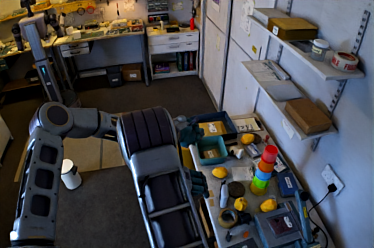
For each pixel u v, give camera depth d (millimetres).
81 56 3633
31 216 453
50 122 589
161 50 3408
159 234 381
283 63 1444
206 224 1843
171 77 3791
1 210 1995
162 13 3450
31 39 2231
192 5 3450
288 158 1548
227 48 2542
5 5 2773
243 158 1551
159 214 382
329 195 1158
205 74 3522
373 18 722
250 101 2181
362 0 748
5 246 1721
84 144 2686
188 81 3689
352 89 924
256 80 1378
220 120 1831
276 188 1368
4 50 2867
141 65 3783
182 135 1062
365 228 893
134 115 436
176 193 409
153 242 356
